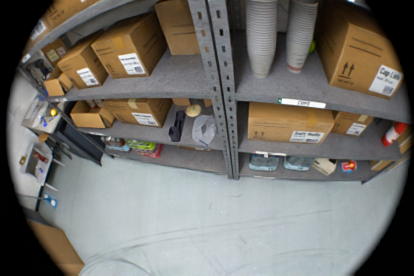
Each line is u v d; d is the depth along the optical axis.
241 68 0.623
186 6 0.517
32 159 1.429
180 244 1.158
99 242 1.195
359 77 0.440
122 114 1.005
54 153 1.660
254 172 1.235
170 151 1.426
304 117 0.706
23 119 1.247
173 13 0.549
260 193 1.280
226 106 0.625
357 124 0.719
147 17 0.574
